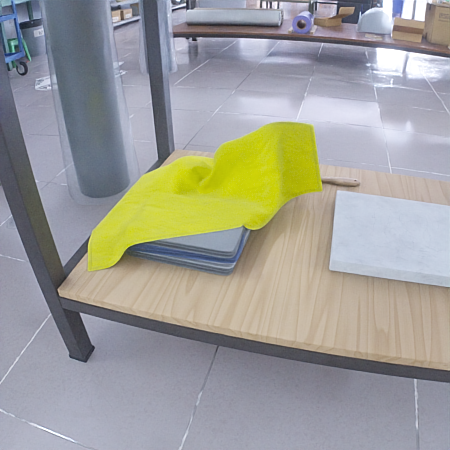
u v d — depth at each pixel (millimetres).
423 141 1733
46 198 1365
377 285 678
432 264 680
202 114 2009
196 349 839
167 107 1050
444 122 1951
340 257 704
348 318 619
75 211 1291
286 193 875
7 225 1231
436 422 669
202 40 3867
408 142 1719
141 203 903
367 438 658
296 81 2515
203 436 675
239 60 3038
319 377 774
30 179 578
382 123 1907
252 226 771
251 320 622
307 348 590
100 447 649
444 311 619
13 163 536
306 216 855
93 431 675
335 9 6922
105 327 888
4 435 651
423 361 545
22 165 556
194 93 2317
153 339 861
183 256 714
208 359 818
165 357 822
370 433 665
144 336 868
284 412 713
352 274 703
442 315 613
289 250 762
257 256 750
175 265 731
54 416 695
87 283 693
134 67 2964
